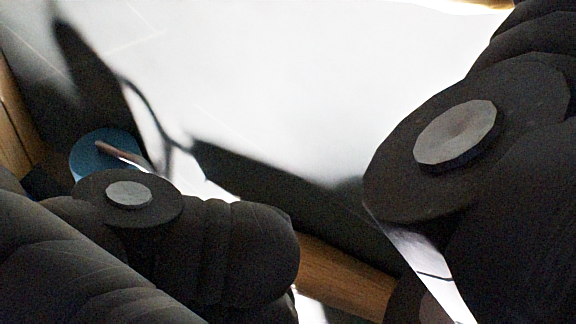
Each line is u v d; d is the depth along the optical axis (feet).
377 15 0.816
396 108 0.897
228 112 1.091
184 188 1.319
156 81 1.139
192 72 1.073
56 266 0.205
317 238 1.180
